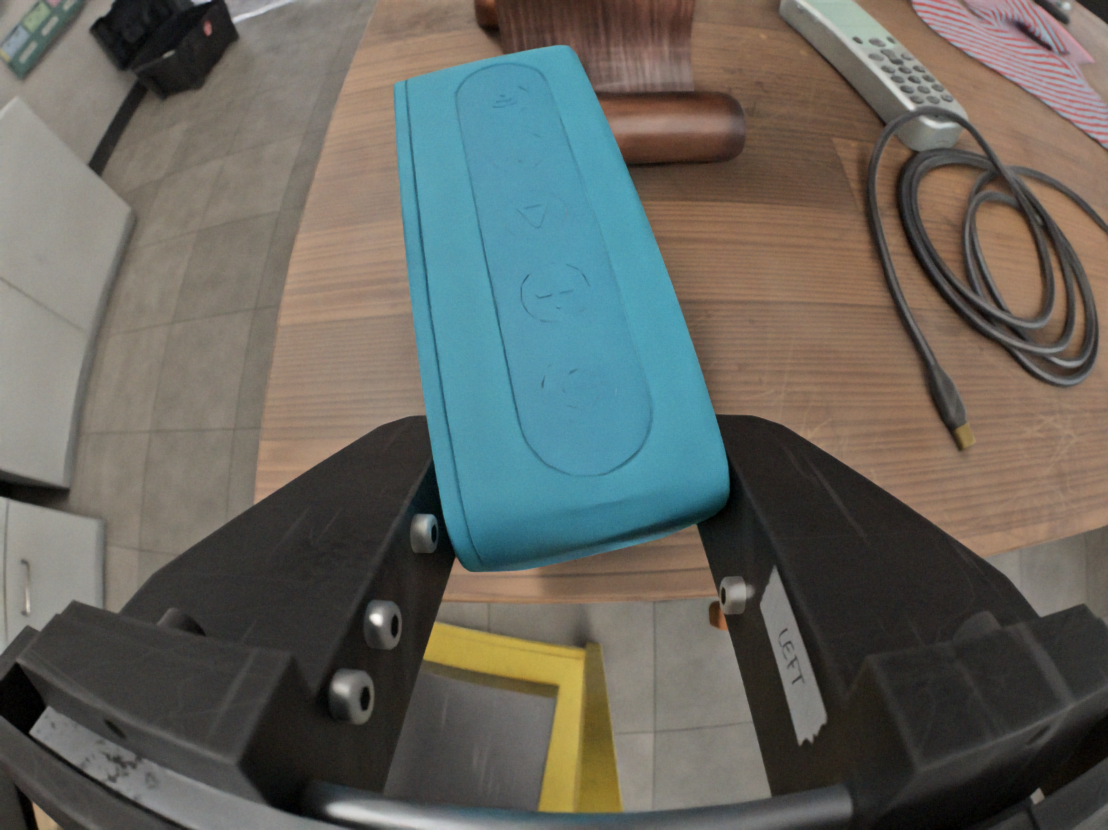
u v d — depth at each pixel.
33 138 0.844
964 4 0.256
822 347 0.180
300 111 1.488
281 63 1.602
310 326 0.196
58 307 1.104
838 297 0.185
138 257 1.387
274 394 0.190
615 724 0.959
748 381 0.179
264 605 0.055
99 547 1.102
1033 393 0.168
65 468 1.163
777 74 0.221
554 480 0.082
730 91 0.218
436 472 0.084
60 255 1.082
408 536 0.076
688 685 0.971
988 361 0.174
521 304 0.091
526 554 0.085
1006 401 0.169
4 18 0.673
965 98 0.218
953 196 0.197
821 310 0.184
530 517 0.082
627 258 0.092
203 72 1.619
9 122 0.722
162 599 0.054
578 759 0.368
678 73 0.184
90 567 1.037
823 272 0.188
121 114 1.598
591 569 0.166
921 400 0.172
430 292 0.092
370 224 0.207
